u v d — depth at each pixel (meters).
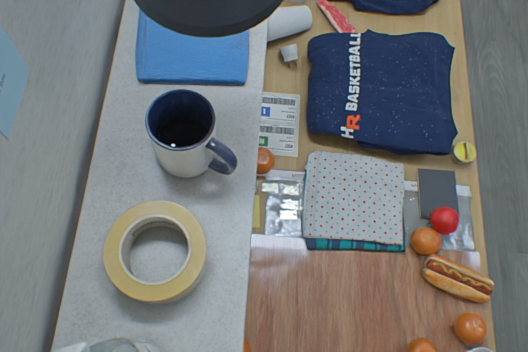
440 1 1.337
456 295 1.043
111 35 0.709
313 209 1.086
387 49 1.177
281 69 1.227
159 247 0.597
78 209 0.631
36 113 0.484
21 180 0.464
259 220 1.080
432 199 1.112
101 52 0.670
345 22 1.274
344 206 1.085
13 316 0.472
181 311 0.571
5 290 0.451
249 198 0.627
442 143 1.095
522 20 2.471
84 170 0.642
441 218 1.035
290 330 0.997
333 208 1.086
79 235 0.596
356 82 1.151
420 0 1.296
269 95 1.196
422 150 1.096
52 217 0.547
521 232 2.056
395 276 1.050
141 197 0.619
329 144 1.159
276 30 1.194
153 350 0.505
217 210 0.618
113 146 0.642
